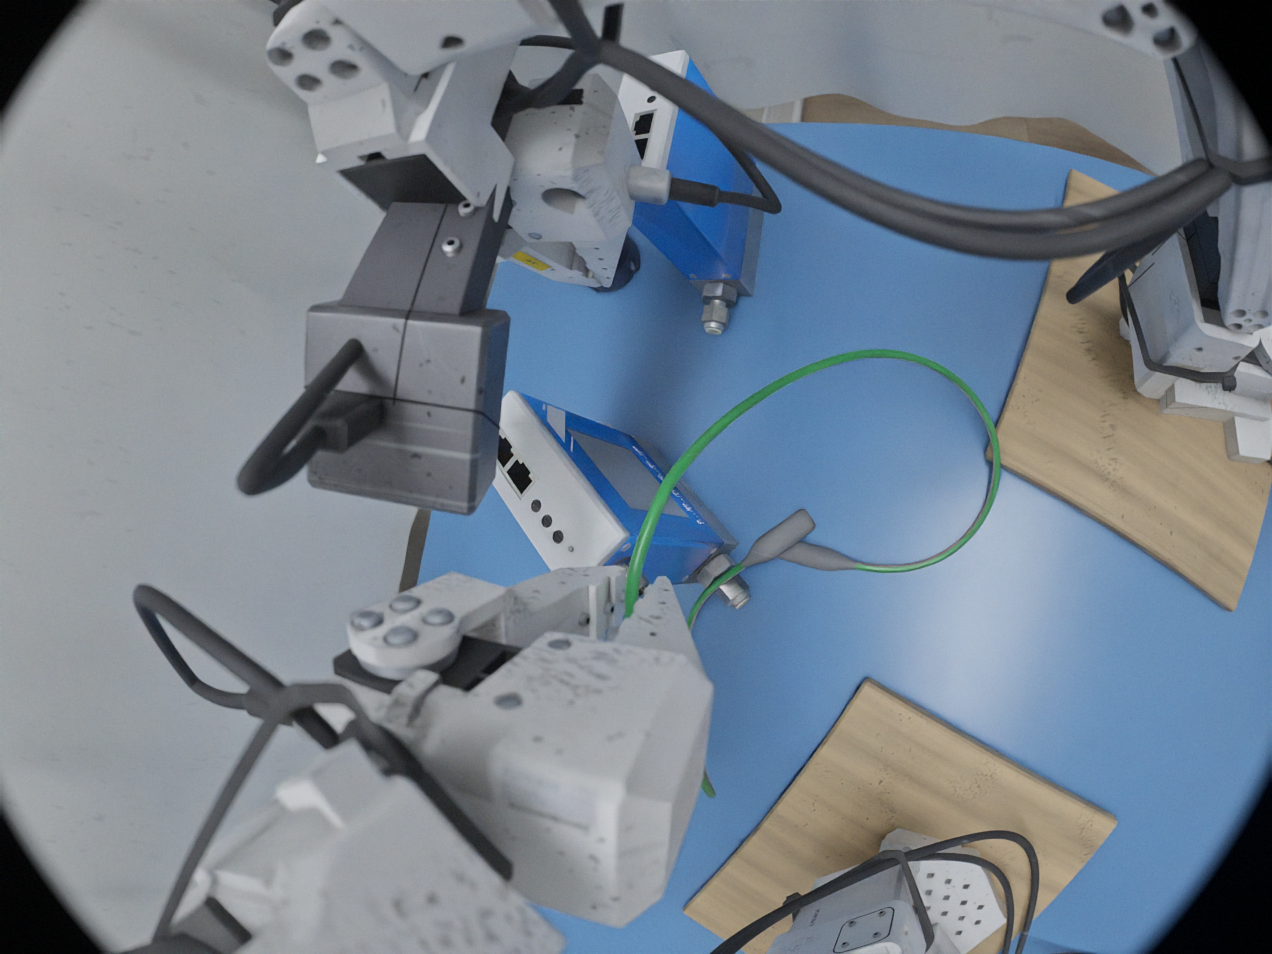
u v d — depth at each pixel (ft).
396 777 0.171
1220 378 0.359
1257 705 0.374
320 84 0.270
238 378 0.861
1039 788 0.585
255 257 0.865
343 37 0.224
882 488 0.839
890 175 0.887
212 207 0.767
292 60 0.239
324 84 0.264
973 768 0.651
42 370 0.513
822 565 0.840
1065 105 0.665
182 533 0.837
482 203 0.387
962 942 0.528
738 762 0.876
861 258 0.901
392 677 0.301
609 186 0.458
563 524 0.646
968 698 0.714
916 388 0.831
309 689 0.198
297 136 0.838
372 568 1.257
